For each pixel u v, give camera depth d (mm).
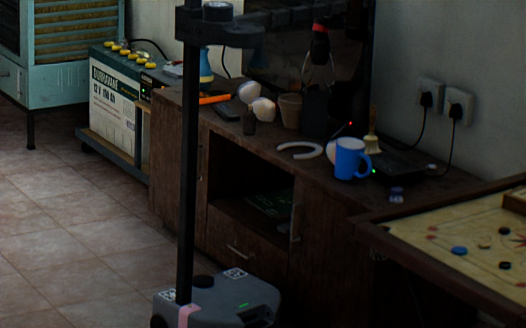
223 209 4086
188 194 3510
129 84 5038
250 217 4005
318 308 3578
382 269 3325
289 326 3767
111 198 4879
